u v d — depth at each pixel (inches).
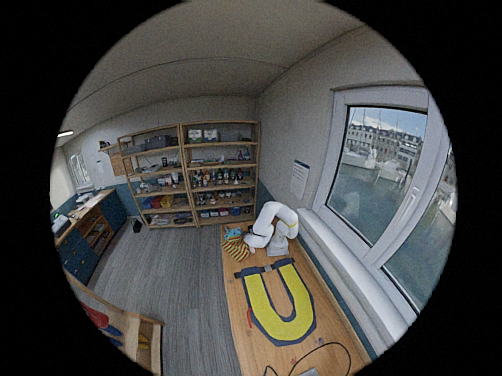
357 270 15.98
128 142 56.27
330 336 12.87
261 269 30.85
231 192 102.56
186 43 13.74
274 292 24.95
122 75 14.26
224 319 37.65
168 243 72.51
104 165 56.46
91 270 28.13
